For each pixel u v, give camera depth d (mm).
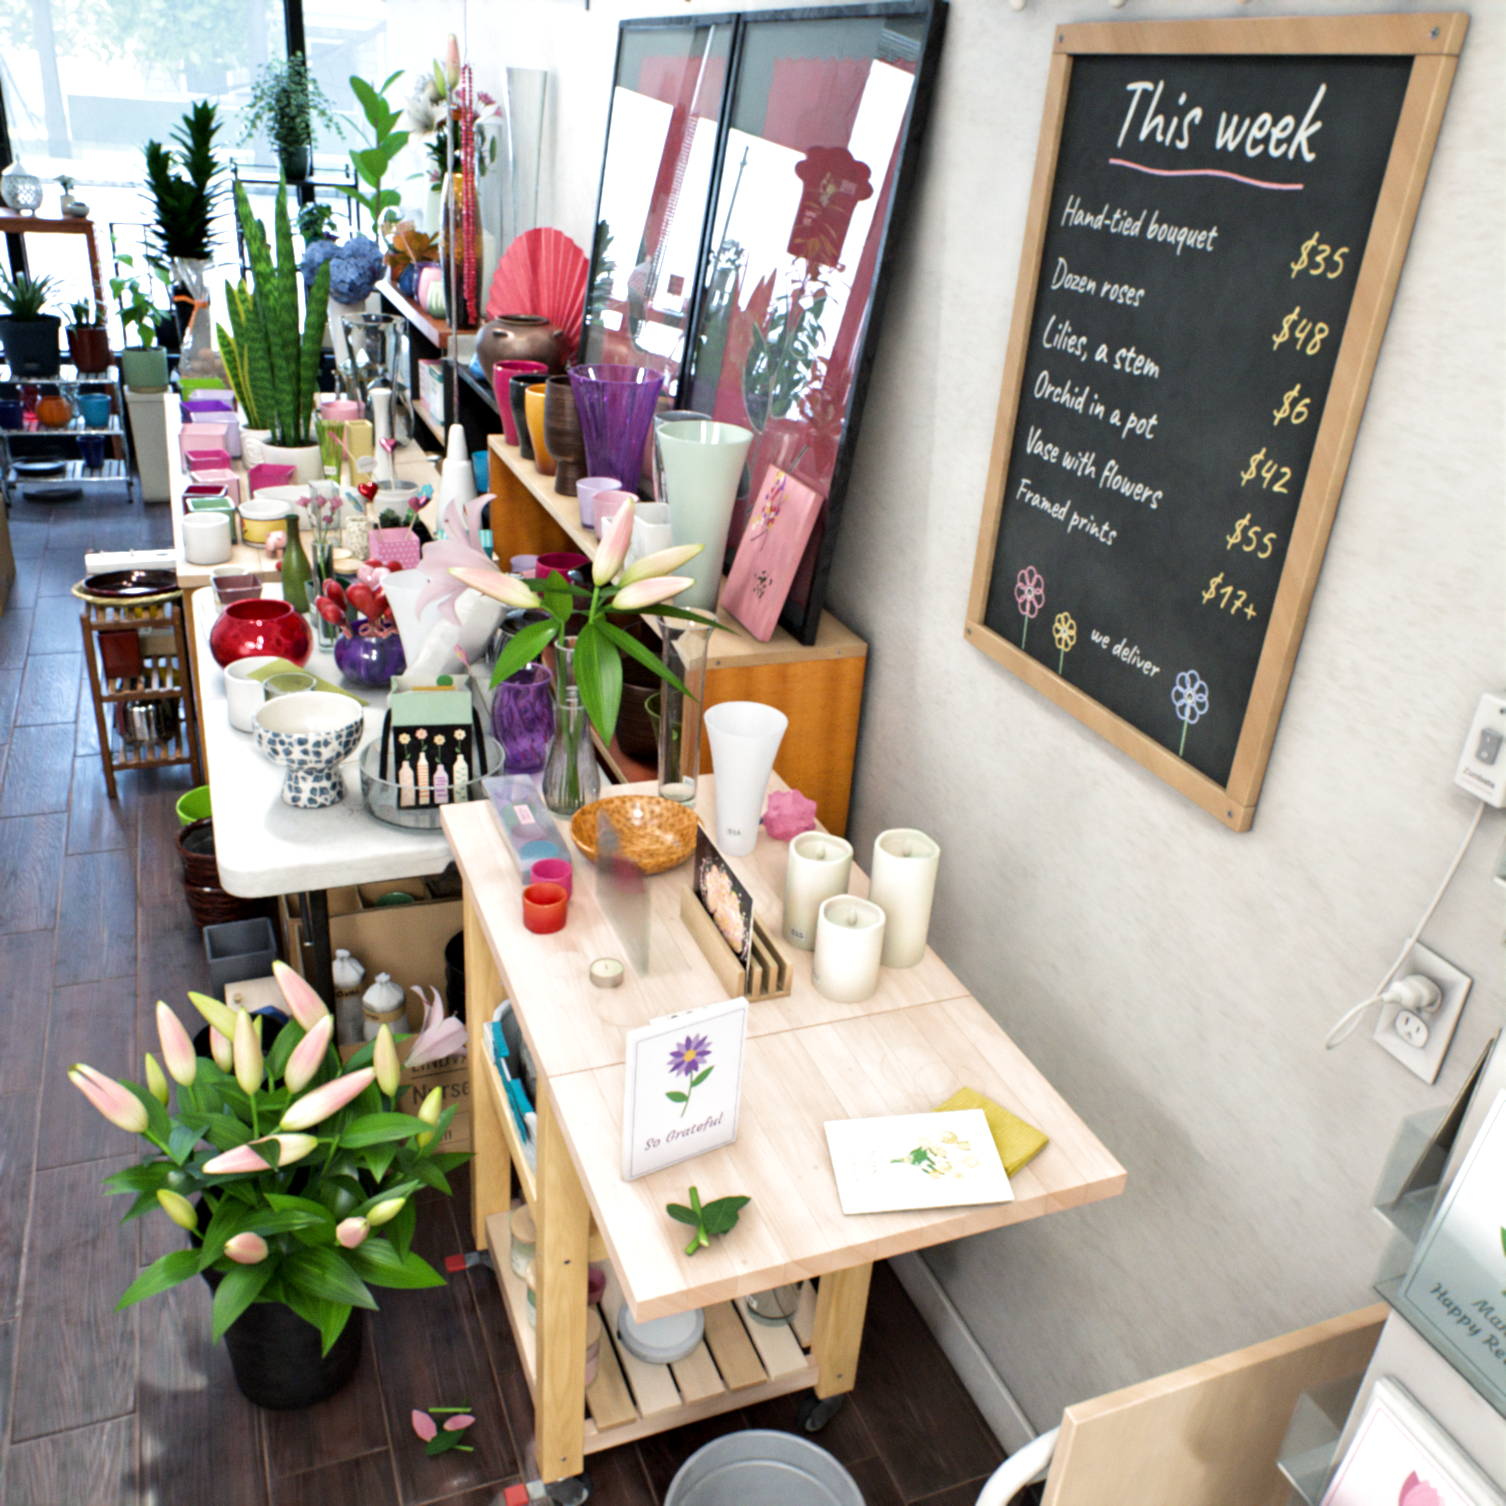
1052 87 1529
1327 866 1292
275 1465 1878
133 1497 1822
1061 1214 1791
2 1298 2095
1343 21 1151
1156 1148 1586
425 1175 1852
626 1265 1160
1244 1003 1420
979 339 1754
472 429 3835
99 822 3403
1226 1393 1132
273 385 3396
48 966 2857
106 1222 2245
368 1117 1803
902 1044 1461
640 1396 1830
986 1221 1257
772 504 2116
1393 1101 1247
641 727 2440
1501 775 1078
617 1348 1906
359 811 2055
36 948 2911
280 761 1990
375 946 2632
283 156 5833
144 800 3519
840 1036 1466
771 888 1731
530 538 3300
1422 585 1158
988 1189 1255
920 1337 2154
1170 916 1517
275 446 3481
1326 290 1211
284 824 2004
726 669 2035
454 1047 2031
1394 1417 877
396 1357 2050
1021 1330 1921
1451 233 1096
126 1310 2091
